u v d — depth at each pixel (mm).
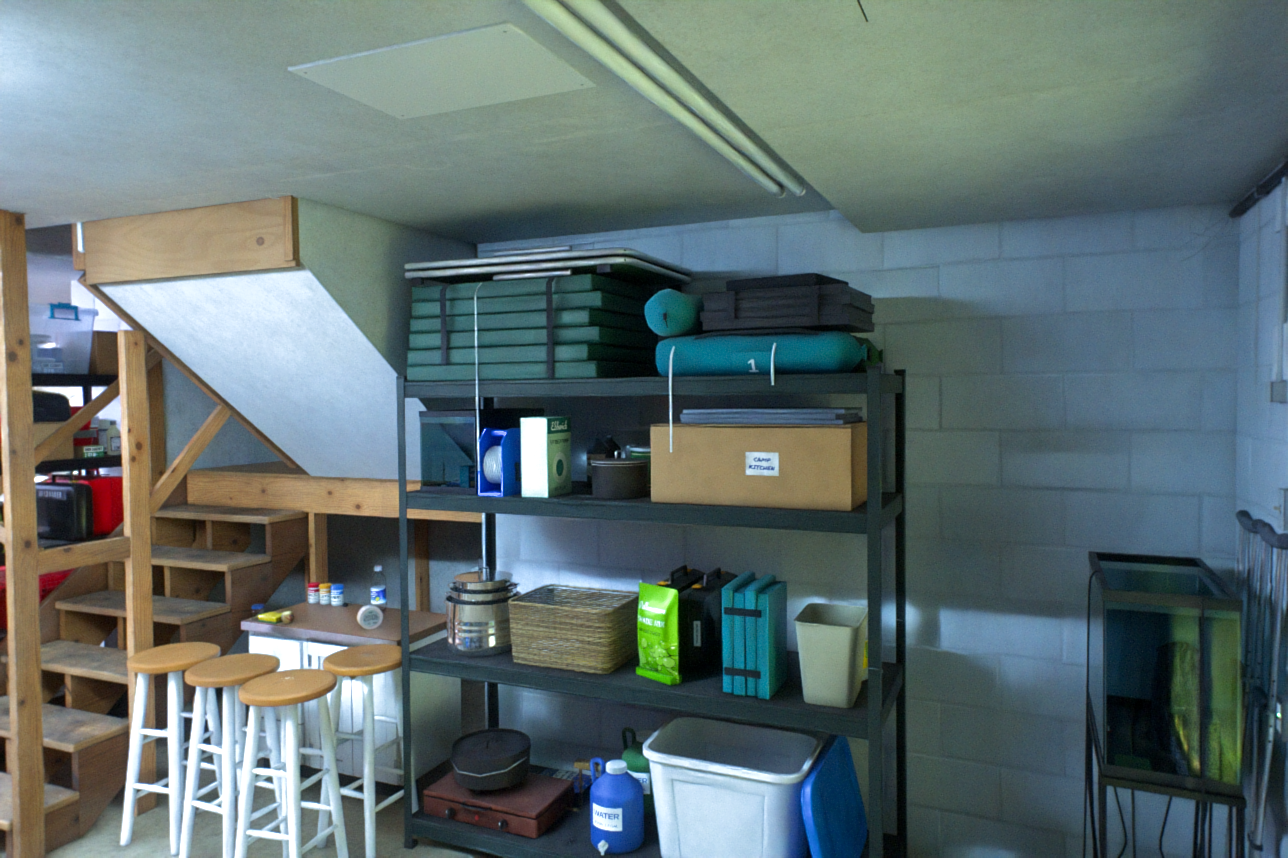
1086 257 2976
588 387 3011
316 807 3258
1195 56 1579
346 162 2579
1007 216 2993
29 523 3299
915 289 3206
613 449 3540
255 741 3091
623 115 2165
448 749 3988
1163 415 2903
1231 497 2837
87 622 4407
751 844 2907
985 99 1786
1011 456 3095
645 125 2247
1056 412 3032
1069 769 3060
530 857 3180
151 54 1769
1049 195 2679
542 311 3097
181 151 2459
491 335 3179
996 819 3168
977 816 3194
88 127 2242
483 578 3412
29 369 3296
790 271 3393
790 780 2815
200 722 3317
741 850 2925
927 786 3258
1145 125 1984
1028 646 3097
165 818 3686
